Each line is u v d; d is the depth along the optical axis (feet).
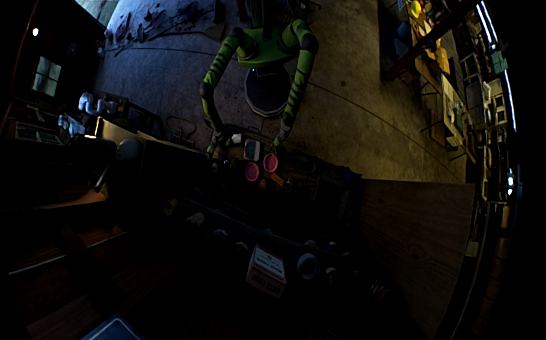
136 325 0.986
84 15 5.434
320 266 2.511
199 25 7.948
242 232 2.598
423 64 4.803
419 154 7.029
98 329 0.568
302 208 4.585
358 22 7.446
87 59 7.684
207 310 1.852
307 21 6.110
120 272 1.553
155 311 1.415
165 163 2.831
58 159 2.398
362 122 7.319
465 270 1.474
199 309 1.807
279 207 4.657
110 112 5.007
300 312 2.101
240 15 7.435
